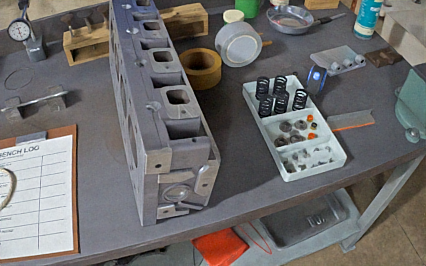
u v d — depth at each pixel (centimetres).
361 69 89.5
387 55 90.7
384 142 71.9
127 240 57.2
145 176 47.3
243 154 70.0
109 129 74.6
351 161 68.6
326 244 124.8
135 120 48.3
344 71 88.0
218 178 66.1
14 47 95.3
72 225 58.3
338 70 86.4
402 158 70.5
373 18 93.4
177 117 49.1
